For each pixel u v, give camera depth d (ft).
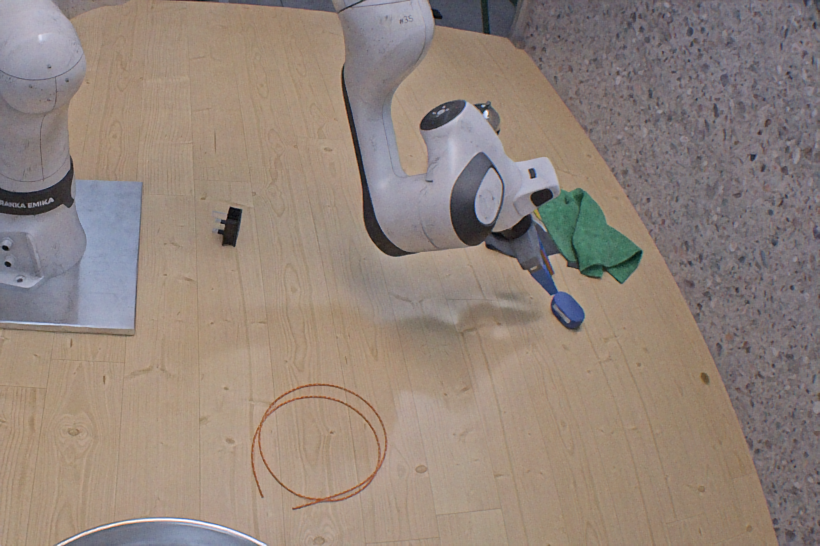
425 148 3.905
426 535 2.210
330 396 2.674
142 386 2.716
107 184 3.523
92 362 2.798
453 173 2.349
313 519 2.290
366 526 2.257
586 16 4.000
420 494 2.335
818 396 1.778
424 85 4.453
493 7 11.596
